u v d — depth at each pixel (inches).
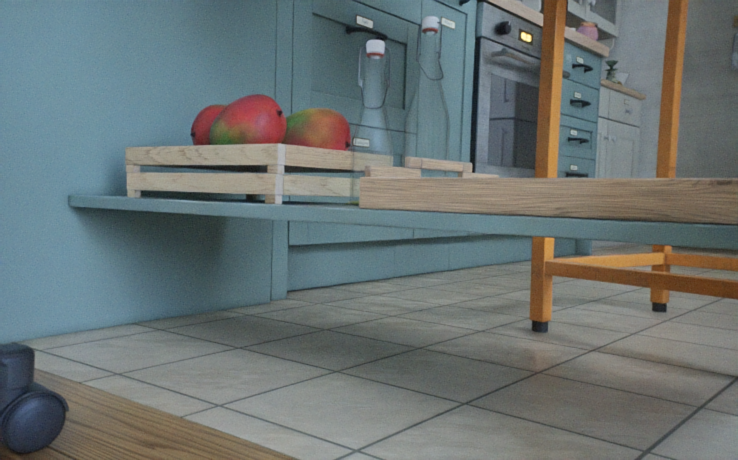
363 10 67.69
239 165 38.48
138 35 47.77
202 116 41.61
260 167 40.61
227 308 54.97
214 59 52.82
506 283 76.93
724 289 40.09
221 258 54.23
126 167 43.37
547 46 48.63
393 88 72.68
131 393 32.21
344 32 66.10
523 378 36.68
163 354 39.70
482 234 88.87
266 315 52.68
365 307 57.64
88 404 30.60
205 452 25.24
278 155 35.28
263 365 37.64
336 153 38.92
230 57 54.01
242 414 29.44
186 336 44.59
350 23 66.26
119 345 41.78
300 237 62.24
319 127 39.61
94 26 45.33
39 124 42.86
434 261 84.83
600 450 26.81
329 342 43.78
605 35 153.43
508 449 26.40
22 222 42.35
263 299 57.97
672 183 22.05
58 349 40.62
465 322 52.22
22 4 41.93
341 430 27.77
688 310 62.38
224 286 54.61
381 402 31.59
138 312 48.73
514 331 49.40
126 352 40.06
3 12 41.15
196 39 51.47
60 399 25.80
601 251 130.38
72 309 45.02
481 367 38.66
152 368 36.62
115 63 46.53
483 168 86.32
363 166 40.96
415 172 32.72
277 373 36.07
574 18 139.46
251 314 52.95
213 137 39.10
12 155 41.74
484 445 26.70
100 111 45.83
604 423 30.00
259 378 35.04
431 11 76.93
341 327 48.76
